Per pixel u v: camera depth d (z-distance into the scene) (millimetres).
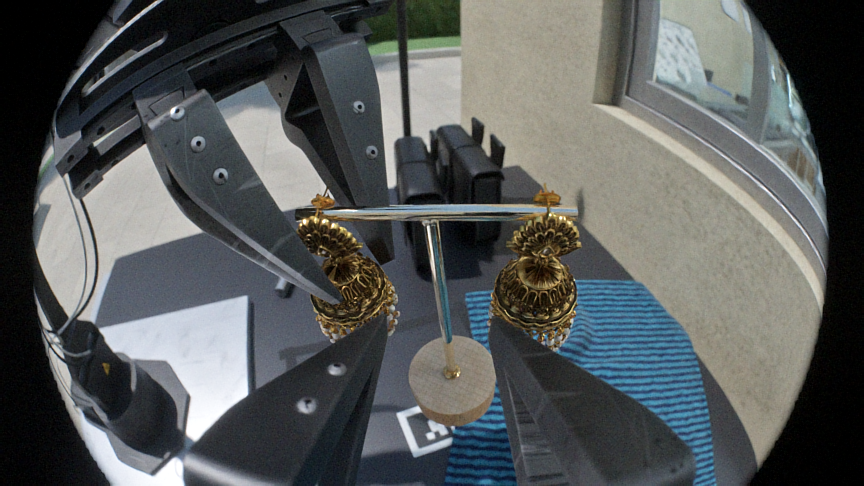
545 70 761
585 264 632
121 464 284
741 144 399
